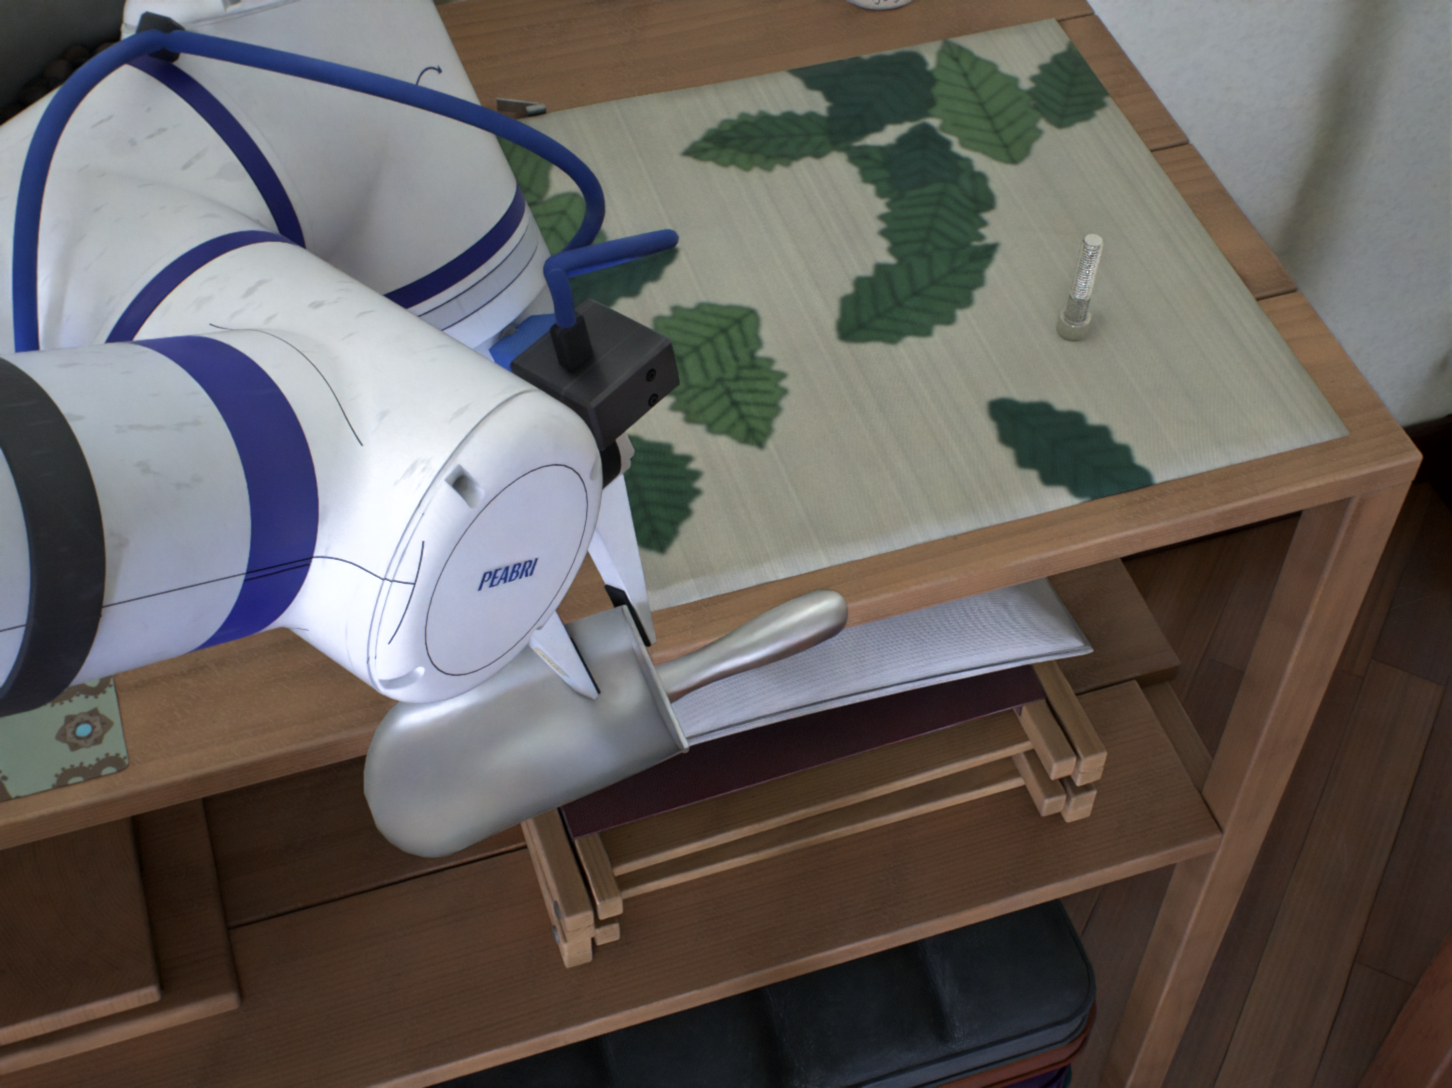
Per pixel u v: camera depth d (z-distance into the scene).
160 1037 1.228
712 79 1.253
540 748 0.869
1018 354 1.101
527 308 0.747
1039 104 1.239
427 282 0.714
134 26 0.673
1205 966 1.491
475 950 1.269
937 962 1.525
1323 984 1.770
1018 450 1.056
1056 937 1.541
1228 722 1.285
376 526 0.548
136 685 0.955
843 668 1.239
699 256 1.147
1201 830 1.332
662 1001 1.249
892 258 1.149
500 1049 1.227
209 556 0.511
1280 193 1.737
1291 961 1.784
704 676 0.857
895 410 1.073
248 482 0.521
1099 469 1.049
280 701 0.951
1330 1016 1.750
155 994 1.209
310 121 0.664
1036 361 1.098
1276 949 1.791
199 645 0.538
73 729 0.937
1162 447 1.059
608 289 1.129
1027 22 1.295
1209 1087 1.707
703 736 1.227
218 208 0.627
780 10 1.300
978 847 1.322
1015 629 1.262
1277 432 1.067
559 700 0.873
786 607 0.862
